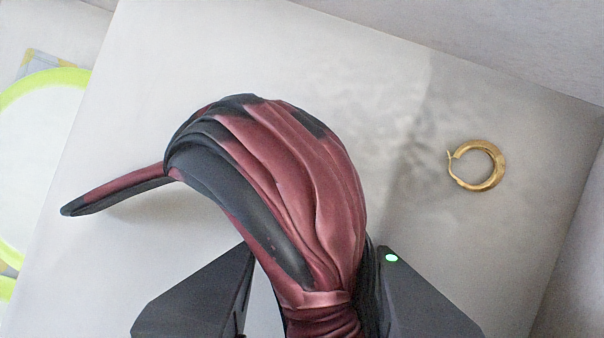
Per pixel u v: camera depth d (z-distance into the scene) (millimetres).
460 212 196
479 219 195
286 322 160
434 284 196
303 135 154
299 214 142
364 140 201
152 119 213
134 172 179
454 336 117
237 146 146
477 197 195
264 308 203
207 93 210
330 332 150
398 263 156
